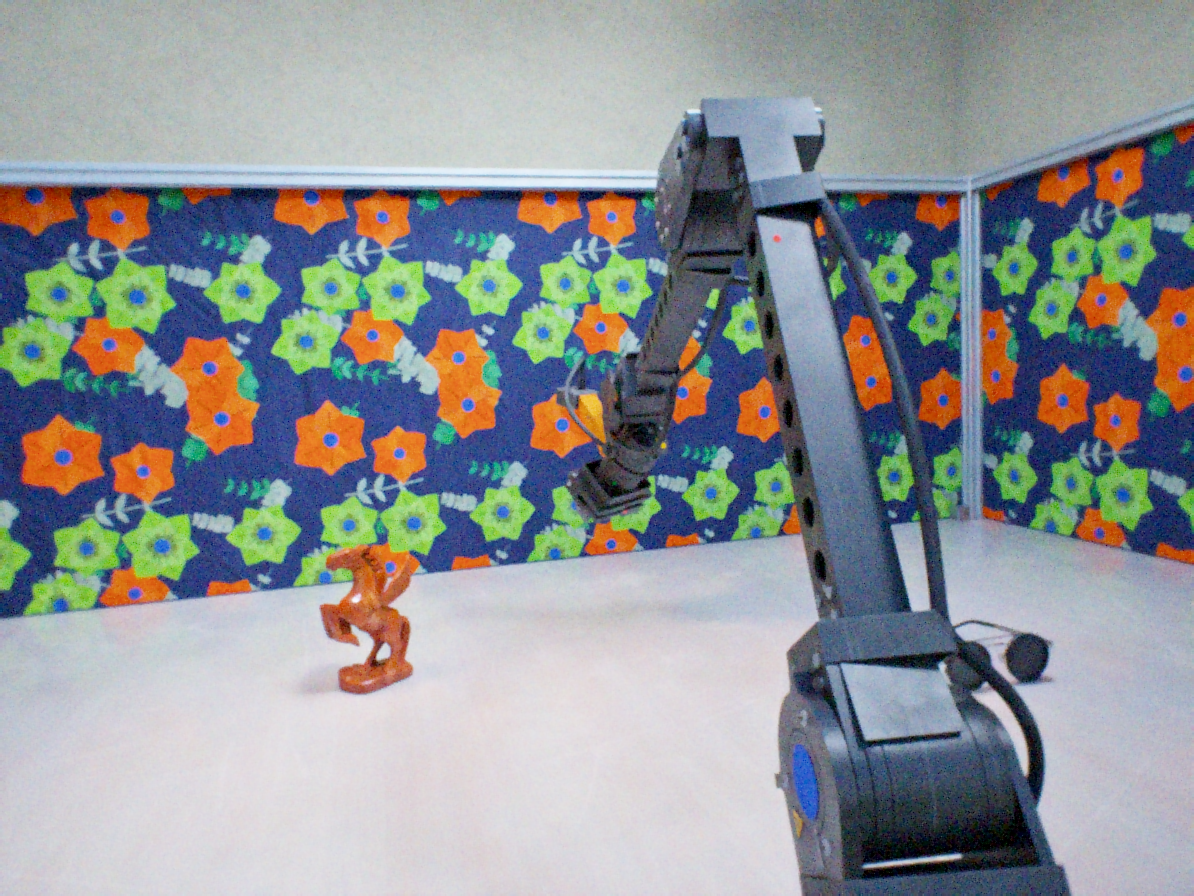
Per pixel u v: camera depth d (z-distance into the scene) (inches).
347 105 56.36
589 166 61.02
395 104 57.16
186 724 33.07
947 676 32.48
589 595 49.25
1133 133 49.81
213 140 54.38
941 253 64.95
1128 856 21.54
